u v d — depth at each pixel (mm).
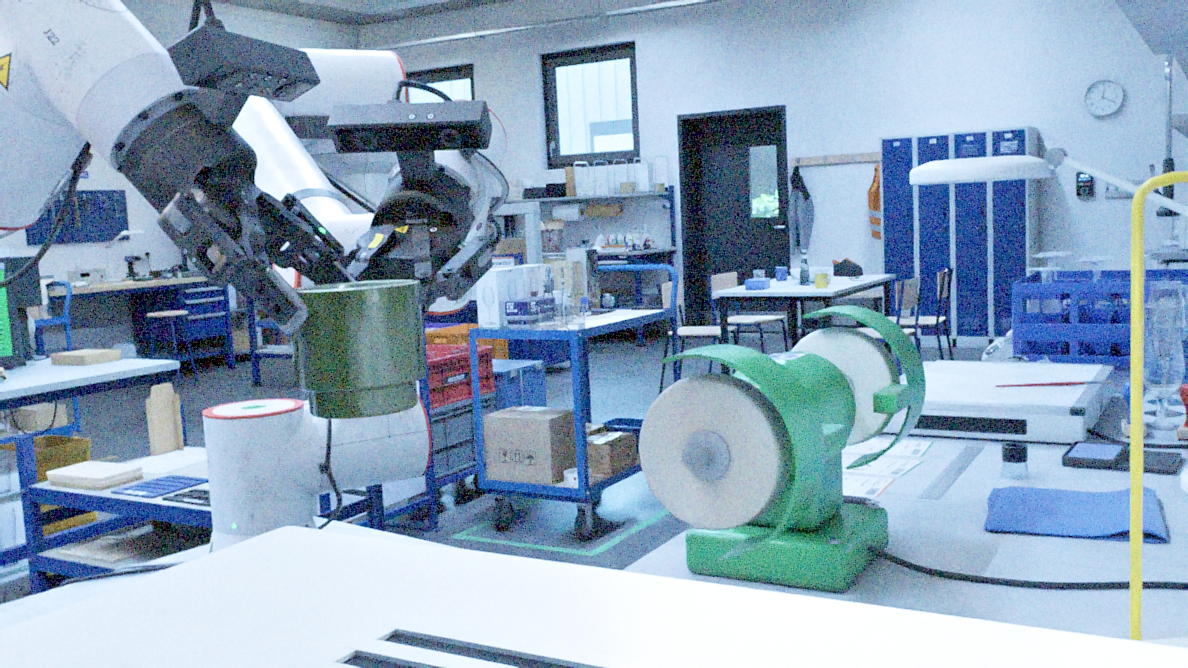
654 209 11180
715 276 8152
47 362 4059
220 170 722
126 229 10174
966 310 9279
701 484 1045
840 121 10130
